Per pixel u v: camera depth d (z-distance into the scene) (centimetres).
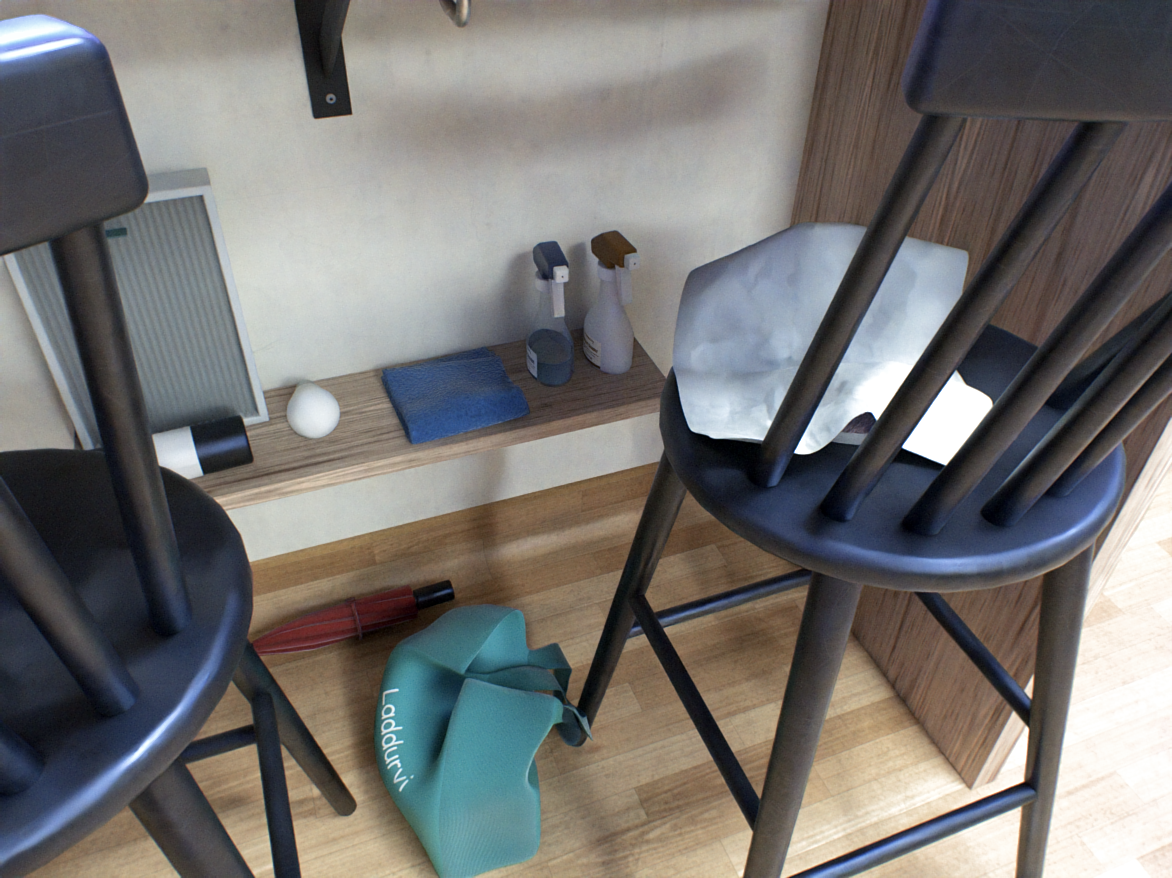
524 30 101.6
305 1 91.3
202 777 120.0
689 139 117.3
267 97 96.2
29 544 38.0
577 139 111.7
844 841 115.3
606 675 112.5
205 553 63.4
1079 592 78.7
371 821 116.0
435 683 116.5
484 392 111.7
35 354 103.6
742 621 141.3
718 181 122.7
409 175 106.8
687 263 129.1
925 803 119.4
